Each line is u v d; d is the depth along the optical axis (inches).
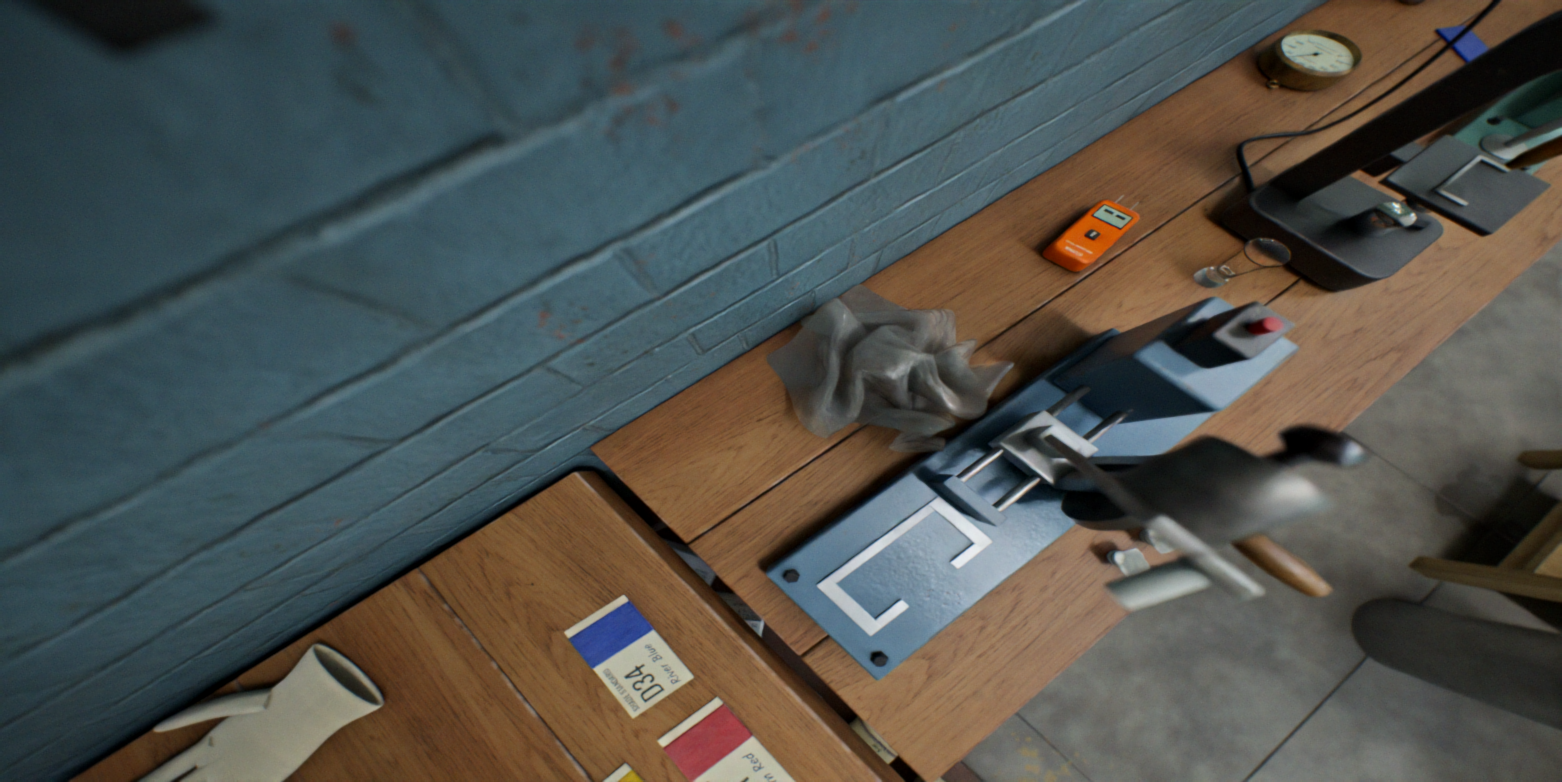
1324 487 52.19
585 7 4.97
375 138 4.90
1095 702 45.68
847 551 16.46
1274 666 46.60
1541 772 43.74
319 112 4.43
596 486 18.89
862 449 18.80
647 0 5.28
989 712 15.89
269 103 4.17
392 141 5.01
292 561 12.38
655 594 17.10
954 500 16.53
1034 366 19.92
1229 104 24.61
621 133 6.64
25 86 3.33
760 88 7.43
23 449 5.59
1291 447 7.22
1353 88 24.93
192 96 3.85
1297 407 19.29
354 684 16.10
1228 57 25.19
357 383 7.94
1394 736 44.69
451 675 16.30
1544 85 23.37
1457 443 53.72
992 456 16.06
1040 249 21.79
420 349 8.11
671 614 16.89
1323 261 19.99
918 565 16.30
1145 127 24.13
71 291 4.52
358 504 11.75
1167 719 45.20
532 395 12.11
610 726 15.79
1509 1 27.04
